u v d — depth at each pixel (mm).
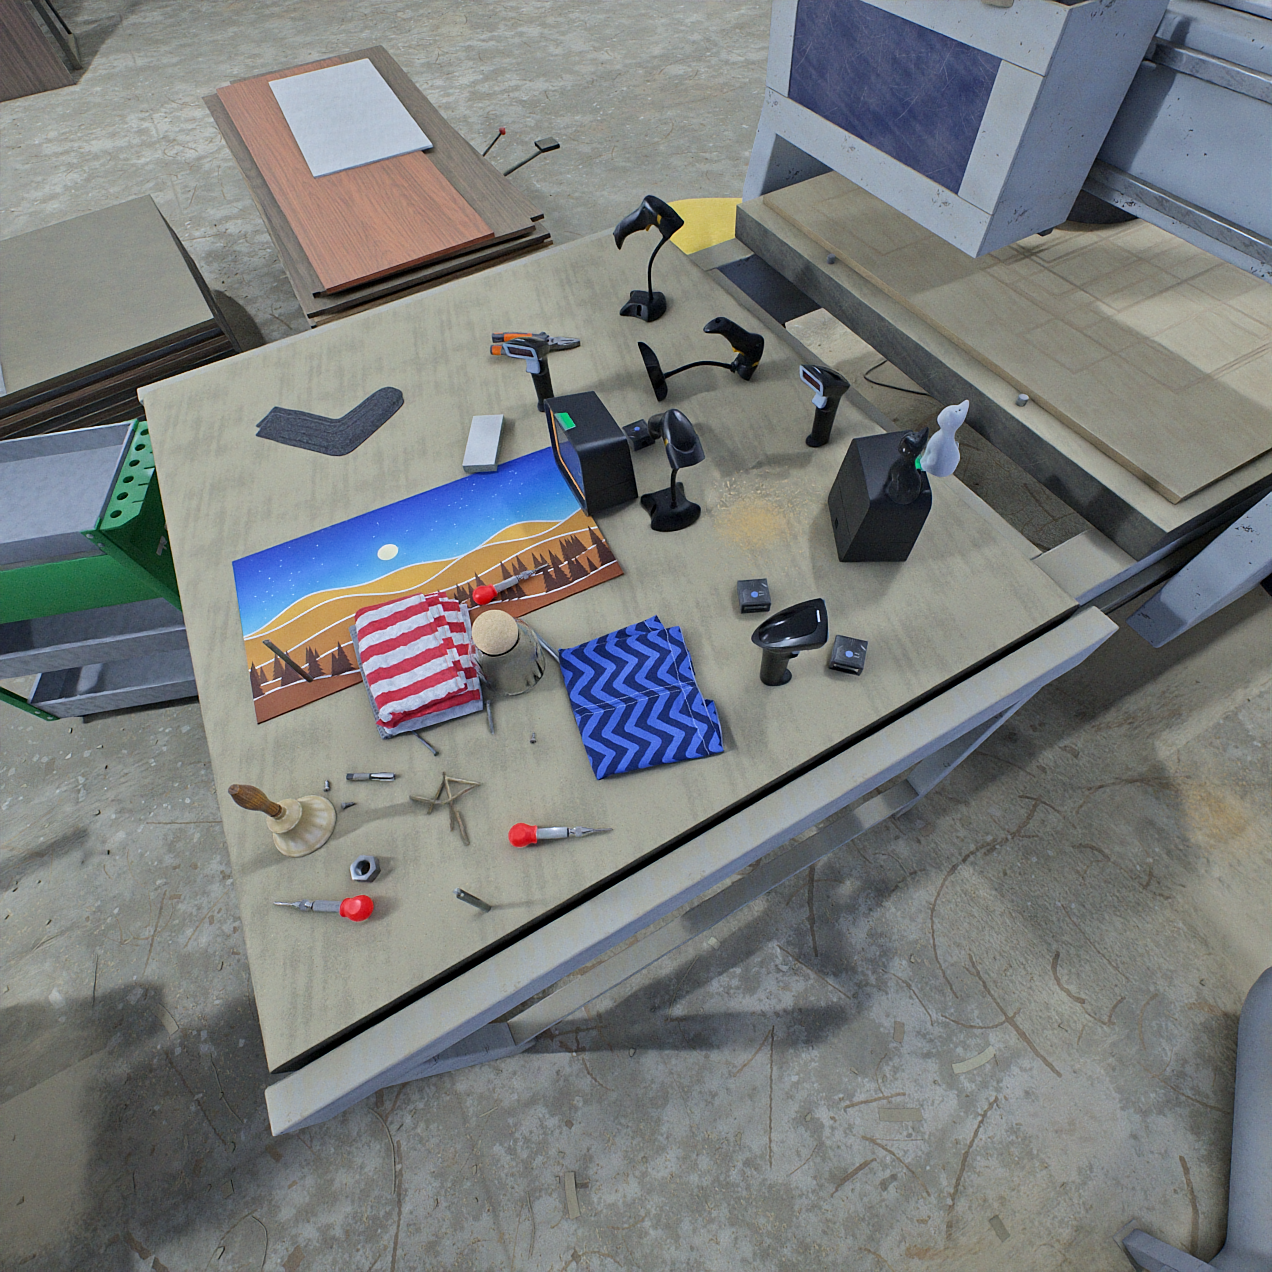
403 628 955
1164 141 1006
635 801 846
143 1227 1340
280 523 1139
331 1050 779
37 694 1868
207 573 1087
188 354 2397
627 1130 1382
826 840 1462
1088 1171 1308
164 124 4321
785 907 1596
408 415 1273
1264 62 873
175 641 1680
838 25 1217
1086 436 1161
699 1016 1484
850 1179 1321
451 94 4333
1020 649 953
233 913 1656
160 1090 1464
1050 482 1202
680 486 1109
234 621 1032
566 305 1440
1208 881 1576
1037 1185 1301
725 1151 1355
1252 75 876
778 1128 1370
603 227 3332
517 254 2372
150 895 1691
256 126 2852
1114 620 1969
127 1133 1425
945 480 1240
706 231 2300
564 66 4485
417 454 1213
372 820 851
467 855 821
